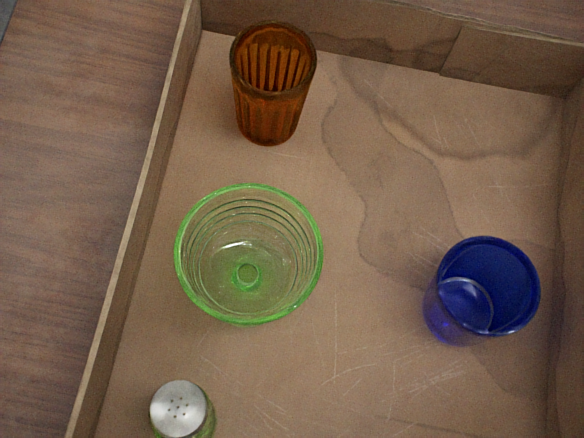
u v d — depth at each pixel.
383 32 0.580
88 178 0.567
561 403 0.507
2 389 0.511
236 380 0.520
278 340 0.531
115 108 0.588
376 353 0.533
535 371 0.537
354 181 0.577
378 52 0.604
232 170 0.573
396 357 0.533
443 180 0.583
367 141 0.590
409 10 0.553
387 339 0.537
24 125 0.577
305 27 0.586
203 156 0.575
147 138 0.581
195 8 0.562
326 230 0.562
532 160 0.594
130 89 0.595
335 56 0.614
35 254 0.544
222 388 0.517
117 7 0.619
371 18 0.568
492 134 0.600
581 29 0.644
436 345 0.538
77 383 0.516
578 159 0.559
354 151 0.586
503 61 0.582
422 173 0.583
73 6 0.616
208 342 0.527
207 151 0.577
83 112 0.585
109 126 0.582
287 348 0.530
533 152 0.597
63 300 0.534
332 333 0.536
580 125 0.569
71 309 0.532
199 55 0.605
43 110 0.583
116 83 0.595
